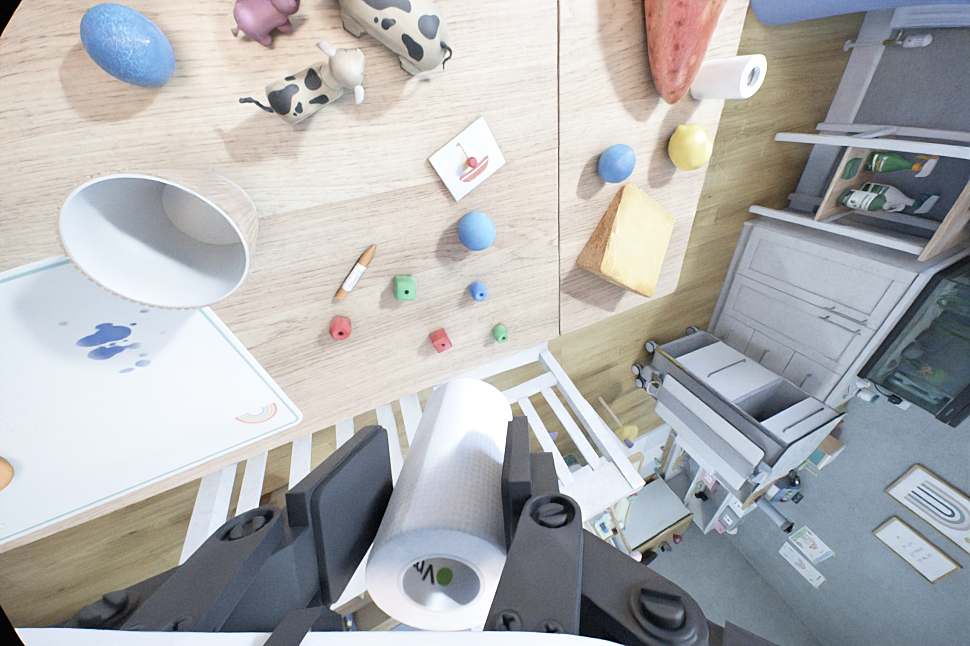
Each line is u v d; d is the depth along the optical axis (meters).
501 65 0.347
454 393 0.138
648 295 0.569
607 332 1.903
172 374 0.370
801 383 1.816
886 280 1.400
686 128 0.449
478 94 0.352
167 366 0.364
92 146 0.259
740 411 1.616
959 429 1.610
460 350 0.531
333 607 0.461
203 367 0.380
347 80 0.245
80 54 0.233
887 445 1.918
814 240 1.610
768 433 1.511
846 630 2.523
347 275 0.394
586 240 0.519
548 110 0.390
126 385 0.357
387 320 0.448
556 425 2.215
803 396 1.708
